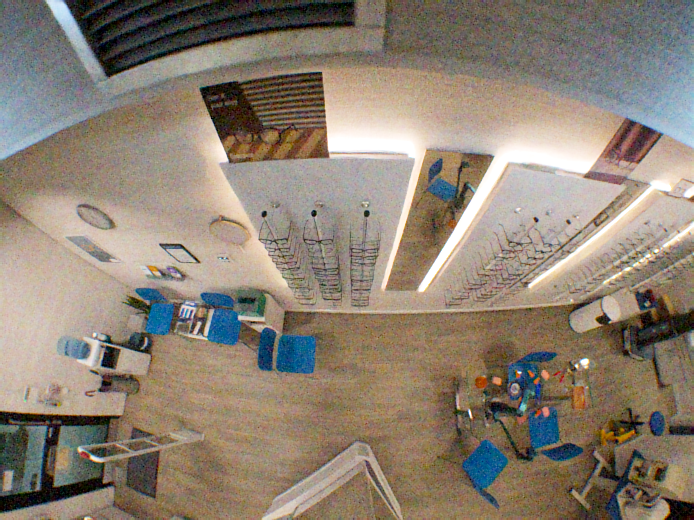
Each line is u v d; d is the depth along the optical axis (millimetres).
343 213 1200
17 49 118
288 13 177
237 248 1723
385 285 2242
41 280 1531
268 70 217
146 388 2529
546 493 1700
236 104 717
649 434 1702
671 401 1828
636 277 1757
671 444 1151
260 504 1899
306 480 1999
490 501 1319
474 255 1524
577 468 1771
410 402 2485
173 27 168
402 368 2693
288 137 835
